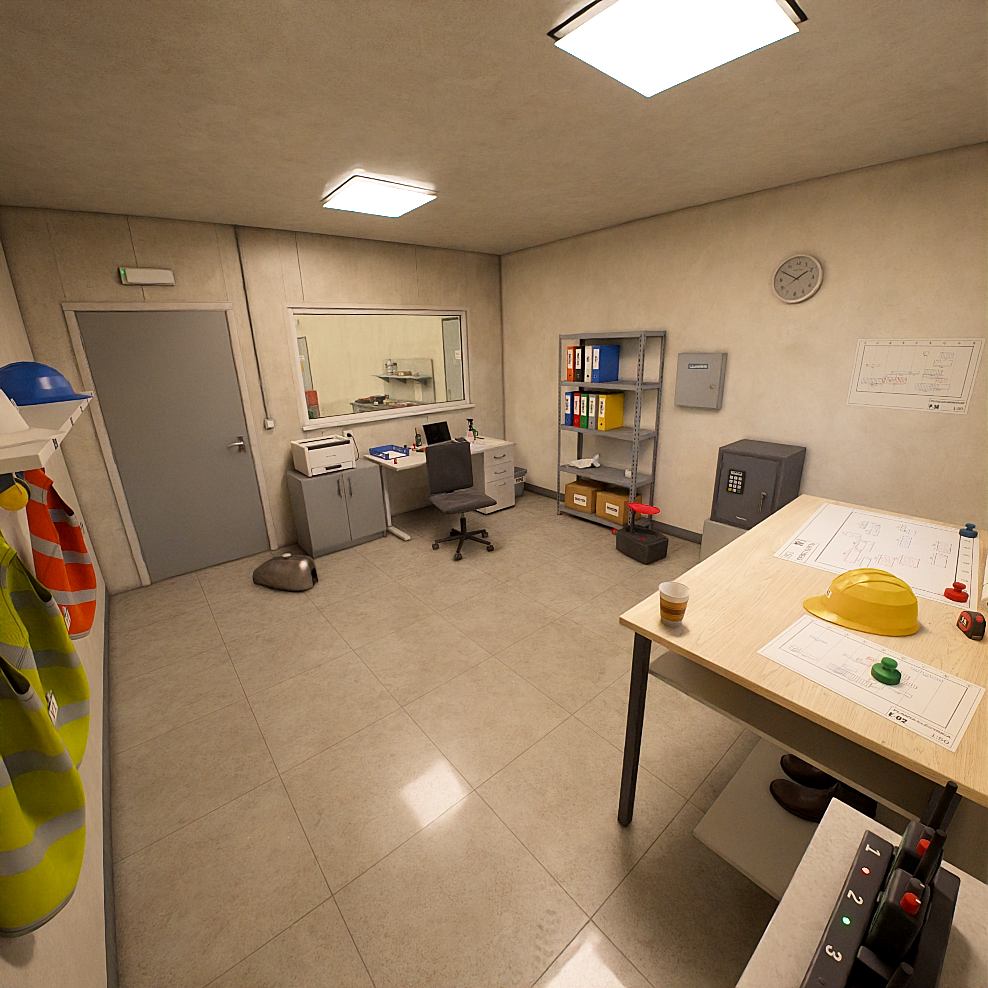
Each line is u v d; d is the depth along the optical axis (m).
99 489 3.196
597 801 1.734
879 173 2.488
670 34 1.366
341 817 1.701
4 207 2.574
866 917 0.507
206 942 1.310
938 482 2.604
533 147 2.265
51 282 2.792
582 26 1.327
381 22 1.321
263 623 2.978
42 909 0.782
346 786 1.828
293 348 3.869
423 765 1.918
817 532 1.926
